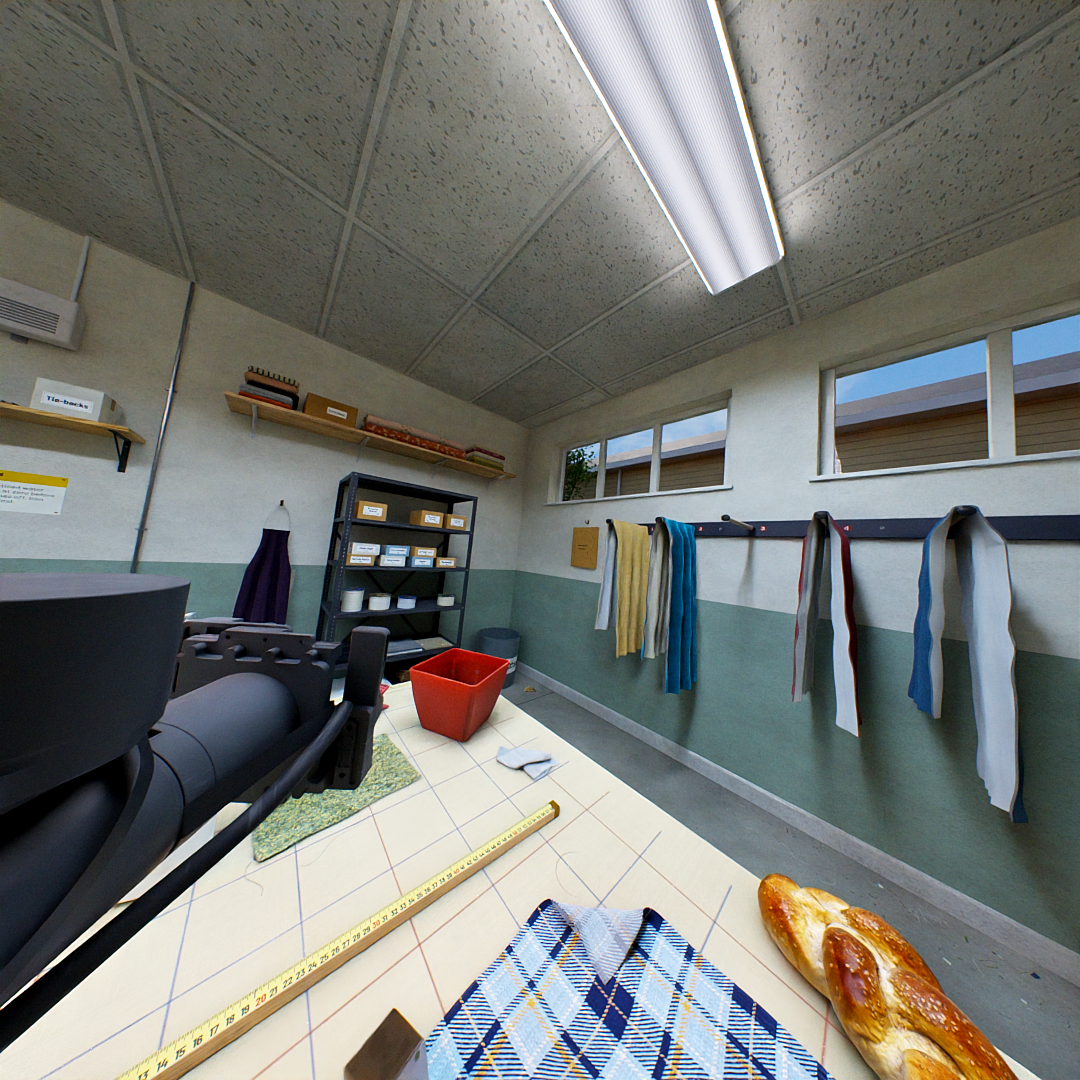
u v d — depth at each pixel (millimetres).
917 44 784
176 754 107
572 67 864
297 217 1334
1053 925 983
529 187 1157
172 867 375
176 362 1688
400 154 1089
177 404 1706
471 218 1283
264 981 302
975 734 1131
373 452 2375
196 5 810
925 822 1186
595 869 435
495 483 3141
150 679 88
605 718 2260
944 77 831
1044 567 1073
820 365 1641
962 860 1117
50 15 845
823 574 1493
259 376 1722
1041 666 1054
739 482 1817
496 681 766
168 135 1087
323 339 2146
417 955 330
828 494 1517
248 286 1734
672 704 1936
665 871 440
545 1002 302
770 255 1271
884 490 1379
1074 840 976
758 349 1834
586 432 2798
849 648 1098
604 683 2320
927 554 1051
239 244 1482
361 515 1912
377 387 2392
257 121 1031
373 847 442
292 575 2009
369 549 1944
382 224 1335
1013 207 1101
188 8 816
